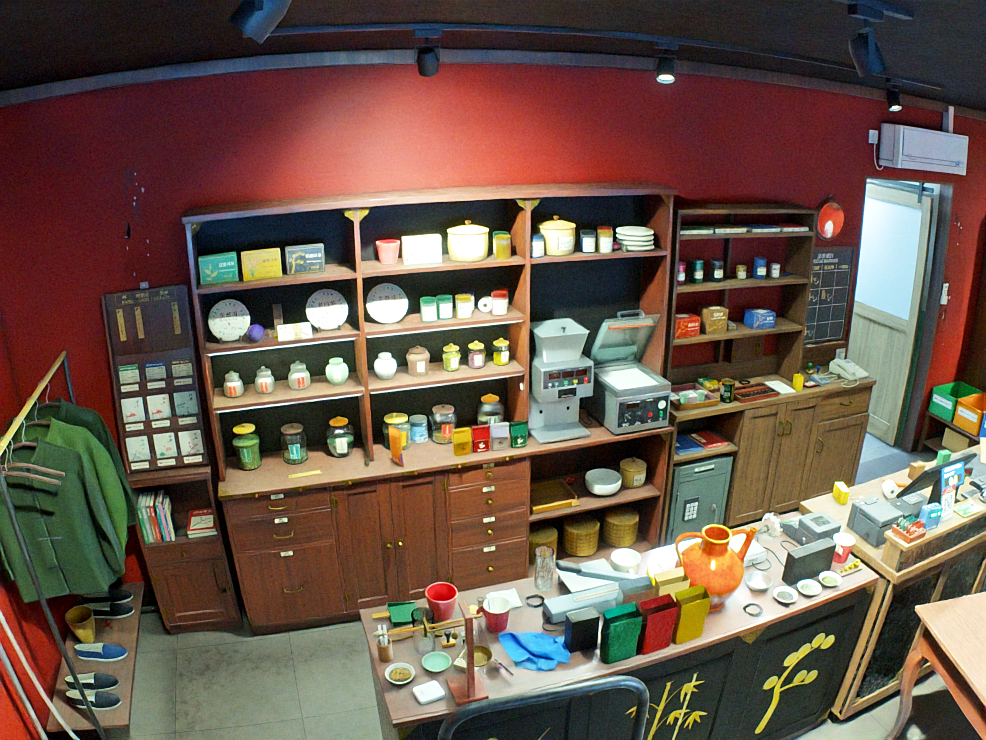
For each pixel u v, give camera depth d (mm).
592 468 4142
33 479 2300
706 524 4169
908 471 3097
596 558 3943
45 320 2913
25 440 2416
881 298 5260
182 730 2728
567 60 3270
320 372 3437
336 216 3217
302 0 1566
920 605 2352
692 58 3318
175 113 2831
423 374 3425
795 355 4151
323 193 3172
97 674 2650
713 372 4186
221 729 2767
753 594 2396
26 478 2290
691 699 2283
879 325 5314
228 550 3437
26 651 2488
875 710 2761
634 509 4208
